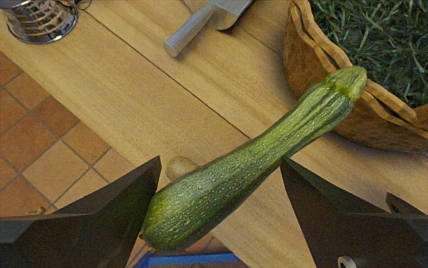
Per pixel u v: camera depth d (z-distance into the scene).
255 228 0.279
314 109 0.124
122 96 0.320
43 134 1.089
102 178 1.050
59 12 0.328
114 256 0.082
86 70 0.328
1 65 1.184
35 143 1.072
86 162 1.067
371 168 0.319
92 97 0.315
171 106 0.322
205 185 0.109
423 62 0.238
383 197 0.307
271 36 0.380
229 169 0.114
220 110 0.327
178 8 0.380
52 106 1.138
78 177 1.041
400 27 0.260
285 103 0.340
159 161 0.123
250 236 0.276
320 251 0.087
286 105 0.339
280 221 0.285
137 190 0.096
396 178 0.318
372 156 0.325
